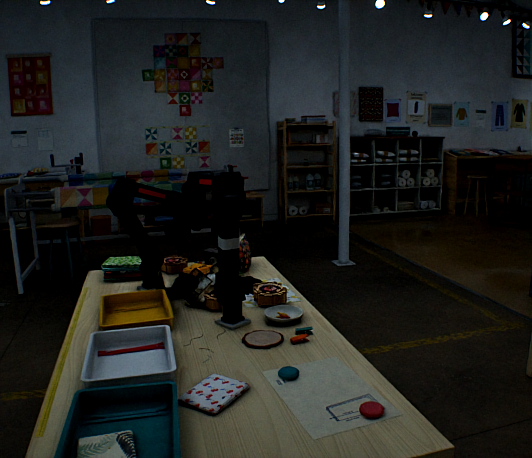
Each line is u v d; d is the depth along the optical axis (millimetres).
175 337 1404
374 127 7624
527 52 8057
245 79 6913
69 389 1108
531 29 8010
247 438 927
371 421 971
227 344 1354
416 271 4734
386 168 7744
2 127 6234
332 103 7370
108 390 1029
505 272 4613
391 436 919
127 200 1680
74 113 6450
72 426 915
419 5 7424
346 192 4887
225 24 6688
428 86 7731
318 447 895
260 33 6837
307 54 7124
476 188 7632
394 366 2846
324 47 7168
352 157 7420
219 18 6699
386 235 6348
